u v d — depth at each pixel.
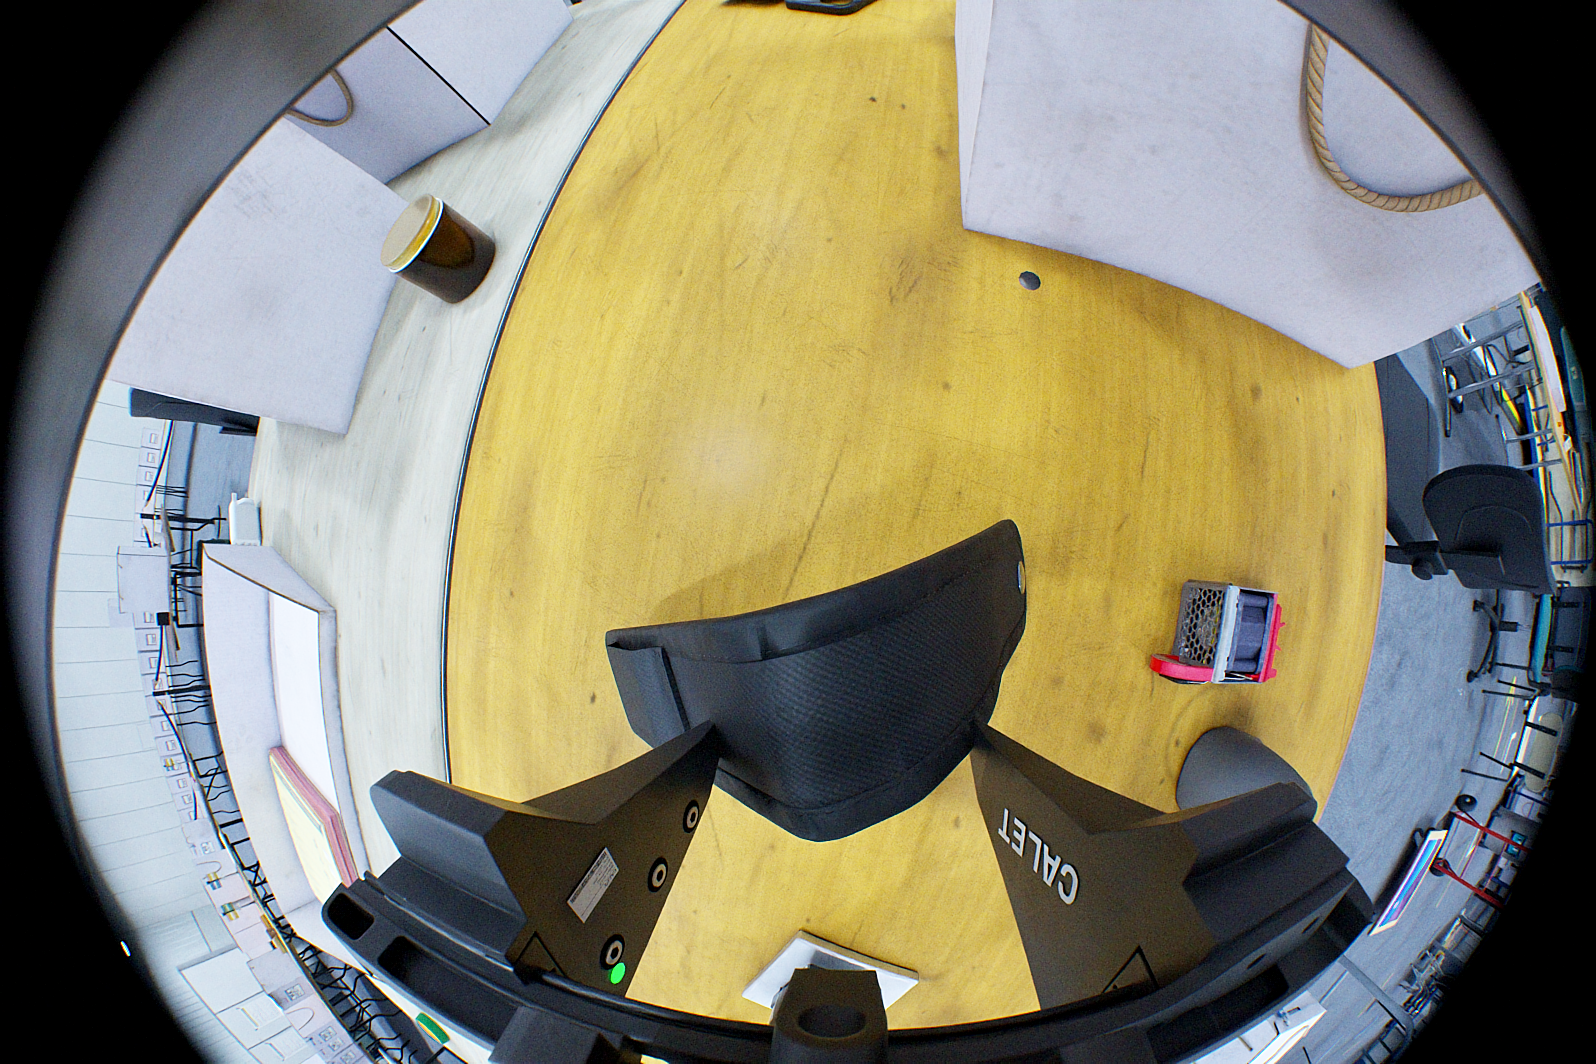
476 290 0.284
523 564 0.257
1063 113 0.118
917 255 0.225
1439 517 0.216
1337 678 0.158
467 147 0.318
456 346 0.283
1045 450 0.210
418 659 0.275
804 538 0.228
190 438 2.943
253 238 0.137
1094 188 0.154
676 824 0.087
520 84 0.315
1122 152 0.124
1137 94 0.091
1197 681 0.160
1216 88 0.066
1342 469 0.166
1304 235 0.101
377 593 0.289
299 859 0.312
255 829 0.246
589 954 0.052
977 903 0.199
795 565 0.228
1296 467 0.176
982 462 0.215
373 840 0.295
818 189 0.238
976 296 0.219
